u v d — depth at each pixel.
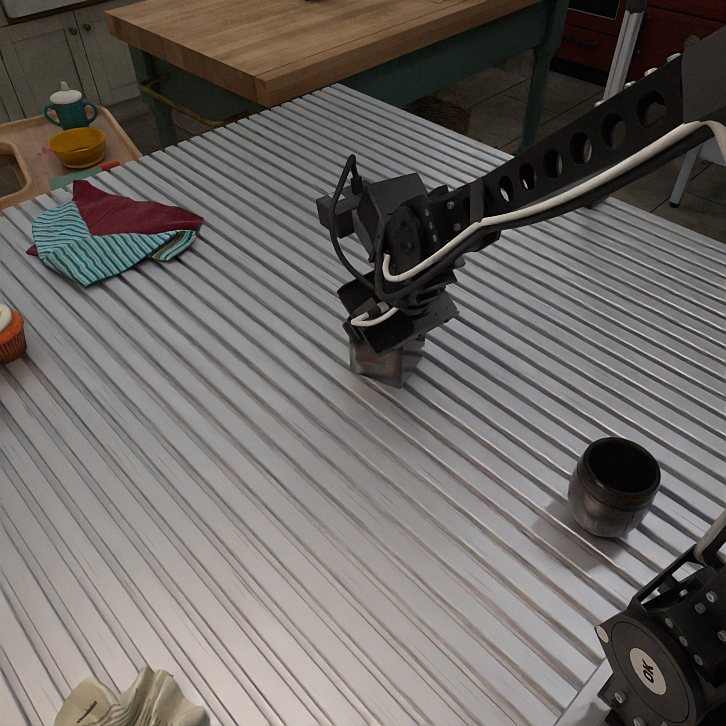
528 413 0.781
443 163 1.242
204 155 1.265
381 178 1.192
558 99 3.557
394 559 0.659
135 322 0.910
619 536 0.662
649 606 0.421
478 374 0.829
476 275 0.979
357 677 0.567
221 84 1.602
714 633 0.382
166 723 0.537
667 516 0.680
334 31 1.699
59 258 0.975
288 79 1.509
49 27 2.901
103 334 0.893
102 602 0.631
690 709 0.384
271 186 1.176
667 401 0.793
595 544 0.655
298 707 0.550
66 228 1.036
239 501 0.697
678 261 0.998
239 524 0.691
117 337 0.888
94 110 1.612
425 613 0.607
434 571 0.637
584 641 0.586
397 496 0.699
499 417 0.777
